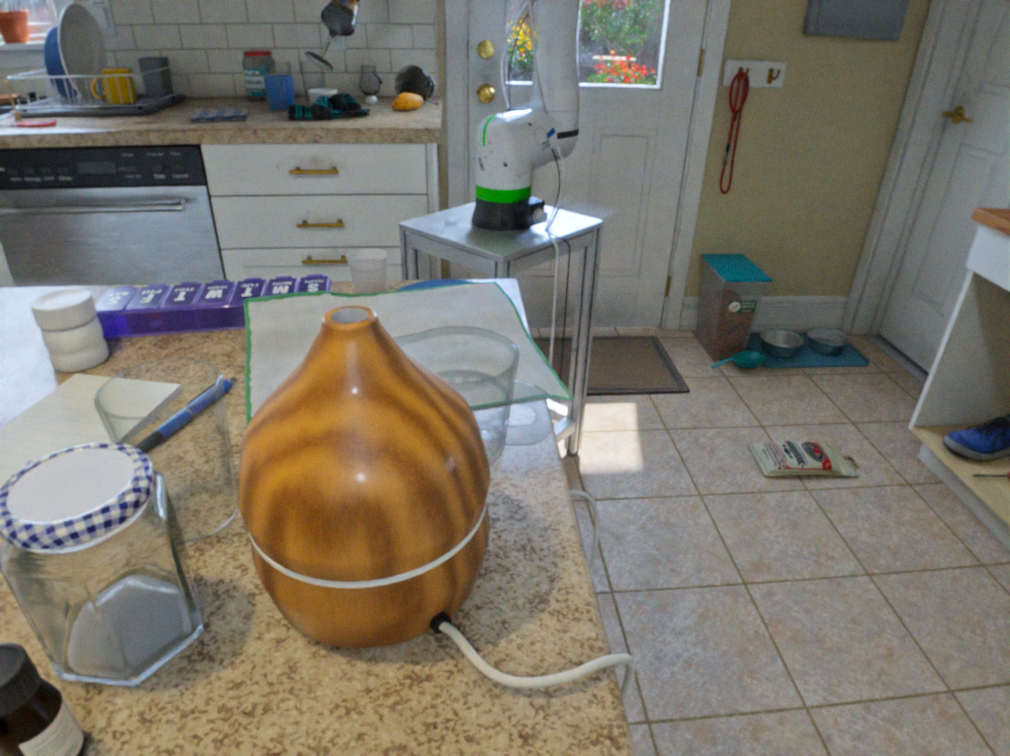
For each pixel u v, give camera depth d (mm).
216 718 291
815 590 1538
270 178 1717
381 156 1715
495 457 469
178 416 486
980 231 1623
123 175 1671
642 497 1825
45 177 1652
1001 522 1687
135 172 1670
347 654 323
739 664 1358
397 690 307
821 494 1849
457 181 2368
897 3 2155
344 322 306
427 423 298
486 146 1455
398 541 288
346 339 286
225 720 290
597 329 2755
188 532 394
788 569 1596
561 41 1474
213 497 422
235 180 1710
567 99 1530
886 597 1520
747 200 2516
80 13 1845
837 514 1776
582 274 1686
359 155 1708
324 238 1813
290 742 283
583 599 358
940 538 1697
